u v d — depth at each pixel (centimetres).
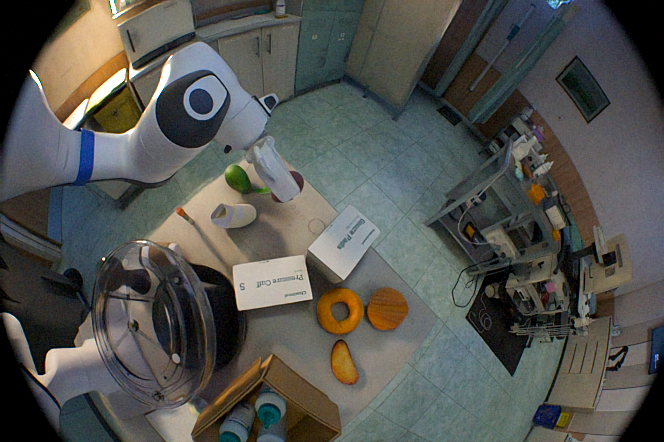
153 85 57.1
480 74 160.5
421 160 173.3
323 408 24.4
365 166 154.7
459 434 88.7
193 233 40.5
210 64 15.4
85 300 58.8
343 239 36.0
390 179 155.7
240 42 78.2
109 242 85.3
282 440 20.9
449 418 95.1
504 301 118.2
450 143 198.4
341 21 110.3
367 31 126.4
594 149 84.3
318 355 37.8
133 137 12.8
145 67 44.3
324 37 118.9
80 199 80.2
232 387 24.1
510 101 155.1
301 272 37.3
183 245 38.9
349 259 35.0
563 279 78.5
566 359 120.2
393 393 99.6
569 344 132.7
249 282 34.4
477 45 134.0
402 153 170.4
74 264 62.9
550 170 159.4
